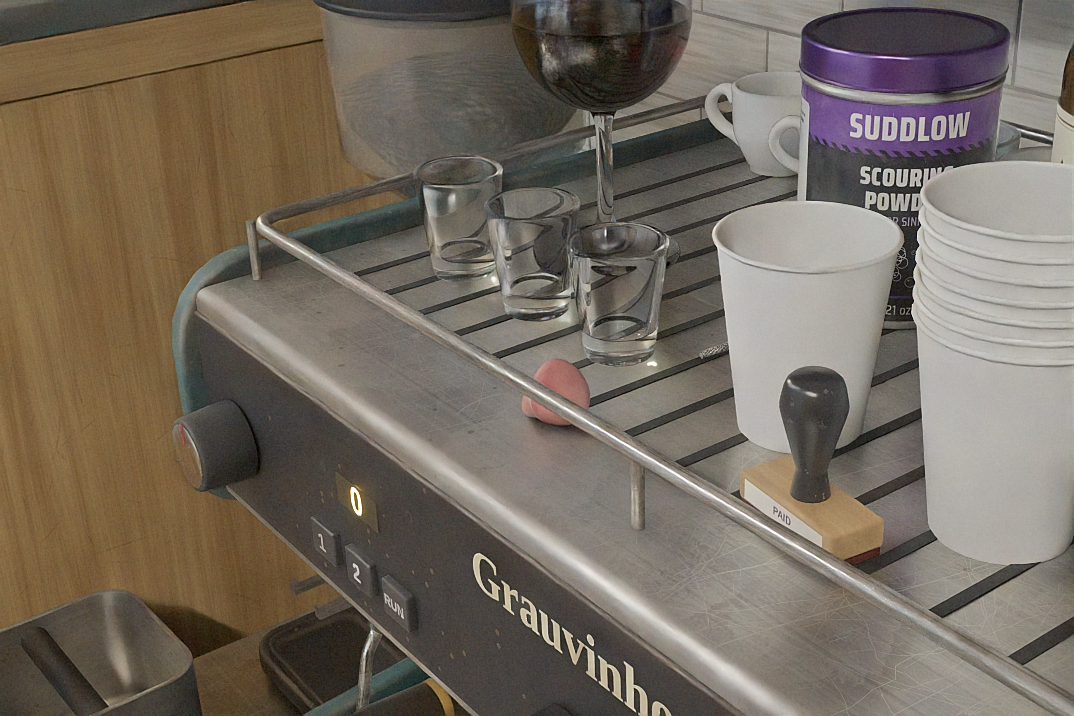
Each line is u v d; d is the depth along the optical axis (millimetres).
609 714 583
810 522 564
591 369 726
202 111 1185
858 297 605
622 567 572
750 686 508
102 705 1085
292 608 1408
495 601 636
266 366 774
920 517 595
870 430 659
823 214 662
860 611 540
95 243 1169
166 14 1140
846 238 660
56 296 1165
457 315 791
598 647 575
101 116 1138
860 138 716
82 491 1235
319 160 1263
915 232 728
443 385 717
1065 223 561
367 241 895
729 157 1007
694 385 707
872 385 698
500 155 916
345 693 1028
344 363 744
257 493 841
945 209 558
